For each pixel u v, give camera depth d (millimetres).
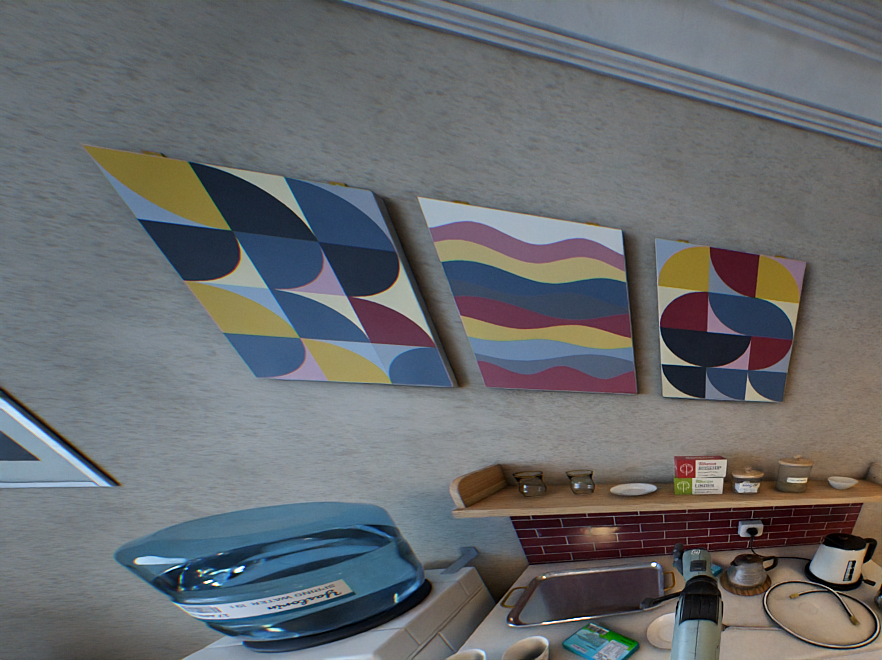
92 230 453
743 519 1028
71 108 398
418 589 710
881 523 1198
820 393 838
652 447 826
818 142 561
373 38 414
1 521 625
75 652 814
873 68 491
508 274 559
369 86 434
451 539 855
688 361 704
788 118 532
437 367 614
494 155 492
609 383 696
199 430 609
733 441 866
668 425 801
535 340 623
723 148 540
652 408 768
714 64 474
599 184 533
